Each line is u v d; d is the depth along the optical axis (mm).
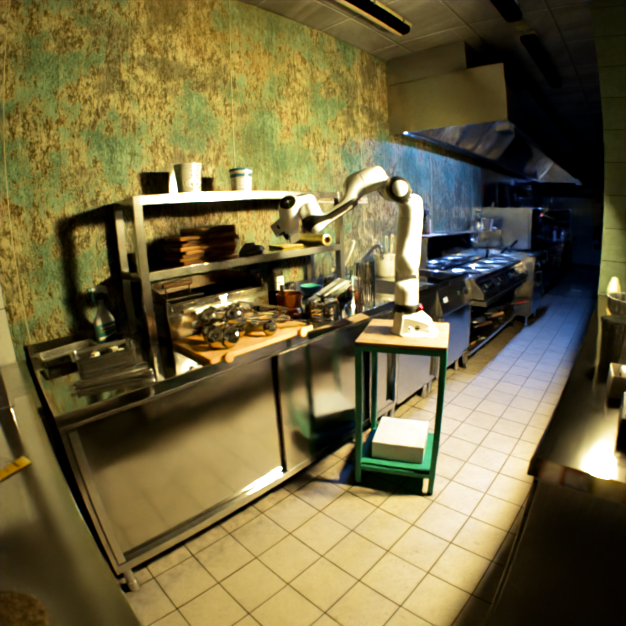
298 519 1661
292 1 1929
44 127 1327
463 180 4357
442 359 1563
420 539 1478
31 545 435
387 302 2113
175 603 1186
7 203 1282
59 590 369
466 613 1085
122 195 1655
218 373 1378
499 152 4638
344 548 1470
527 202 6852
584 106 3636
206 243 1725
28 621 301
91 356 1322
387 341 1665
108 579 402
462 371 3183
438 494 1751
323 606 1189
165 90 1696
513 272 3726
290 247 2224
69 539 461
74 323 1579
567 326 4155
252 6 1937
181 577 1313
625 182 1755
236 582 1304
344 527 1594
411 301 1694
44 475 605
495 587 1170
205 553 1450
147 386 1163
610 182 1820
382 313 2105
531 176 6436
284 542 1520
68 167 1445
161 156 1760
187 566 1373
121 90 1537
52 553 429
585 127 4597
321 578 1320
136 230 1435
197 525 1384
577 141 5626
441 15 2065
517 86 2561
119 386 1157
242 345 1457
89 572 408
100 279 1644
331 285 2095
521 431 2195
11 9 1068
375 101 2918
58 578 388
